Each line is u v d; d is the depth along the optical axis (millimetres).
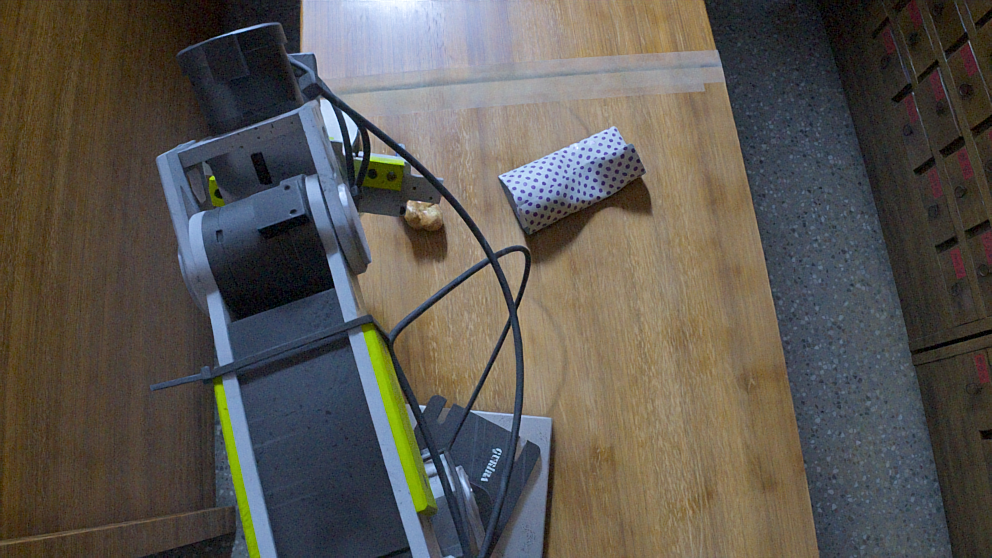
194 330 1482
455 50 822
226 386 270
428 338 728
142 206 1279
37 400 895
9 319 851
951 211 1421
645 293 746
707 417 711
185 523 1227
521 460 670
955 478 1473
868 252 1687
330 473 258
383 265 748
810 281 1663
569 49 826
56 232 981
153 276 1304
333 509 253
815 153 1758
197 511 1307
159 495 1229
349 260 303
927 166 1507
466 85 809
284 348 274
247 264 287
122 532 999
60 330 970
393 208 501
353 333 278
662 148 793
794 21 1868
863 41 1685
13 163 882
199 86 346
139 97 1293
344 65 814
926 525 1509
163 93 1408
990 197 1295
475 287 744
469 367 720
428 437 318
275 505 253
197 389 1465
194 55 334
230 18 1833
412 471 256
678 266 755
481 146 788
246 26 1826
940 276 1480
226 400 269
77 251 1036
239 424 264
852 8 1713
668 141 795
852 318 1640
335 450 261
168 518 1161
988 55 1246
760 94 1801
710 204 775
